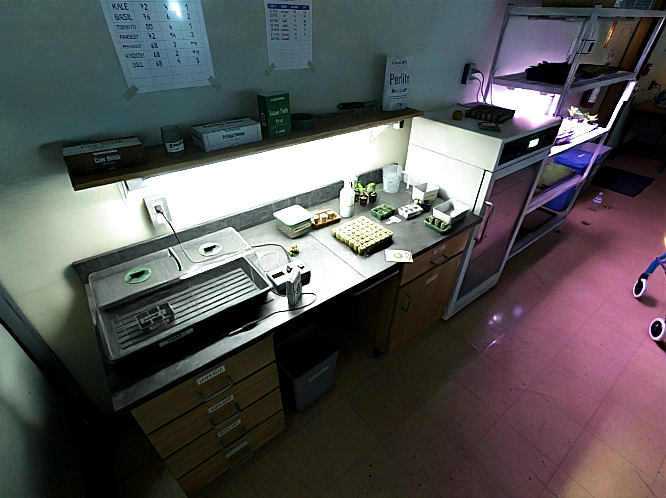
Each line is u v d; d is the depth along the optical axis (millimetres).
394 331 1863
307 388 1709
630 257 3023
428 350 2159
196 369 1006
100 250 1299
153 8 1051
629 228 3436
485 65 2228
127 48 1060
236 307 1165
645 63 4179
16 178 1046
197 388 1104
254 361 1221
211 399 1175
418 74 1891
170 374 988
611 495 1522
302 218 1569
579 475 1586
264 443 1560
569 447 1688
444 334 2268
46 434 1164
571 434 1740
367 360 2090
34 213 1116
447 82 2075
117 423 1752
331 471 1584
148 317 973
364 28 1543
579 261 2963
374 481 1553
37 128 1021
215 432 1282
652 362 2110
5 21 883
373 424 1767
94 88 1058
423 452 1658
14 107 969
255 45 1290
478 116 1859
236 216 1576
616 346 2208
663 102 4557
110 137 1145
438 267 1816
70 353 1421
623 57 3624
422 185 1935
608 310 2476
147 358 1029
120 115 1133
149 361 1024
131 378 976
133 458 1617
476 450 1670
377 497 1502
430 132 1885
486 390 1936
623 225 3483
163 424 1086
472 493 1520
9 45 907
